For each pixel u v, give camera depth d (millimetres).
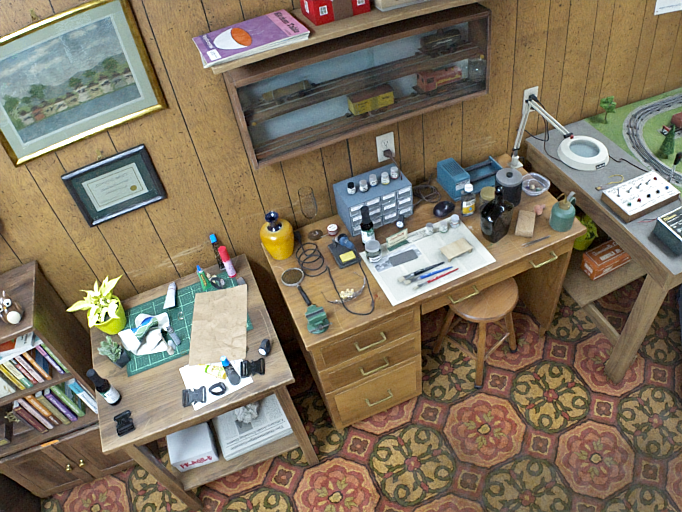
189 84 1506
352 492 2060
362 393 2017
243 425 2043
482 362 2201
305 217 2032
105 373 1694
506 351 2406
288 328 2443
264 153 1680
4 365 1578
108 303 1795
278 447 2009
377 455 2155
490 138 2118
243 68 1474
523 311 2543
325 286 1816
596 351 2330
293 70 1592
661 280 1677
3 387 1644
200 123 1606
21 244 1622
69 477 2065
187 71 1477
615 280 2323
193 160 1684
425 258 1839
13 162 1416
